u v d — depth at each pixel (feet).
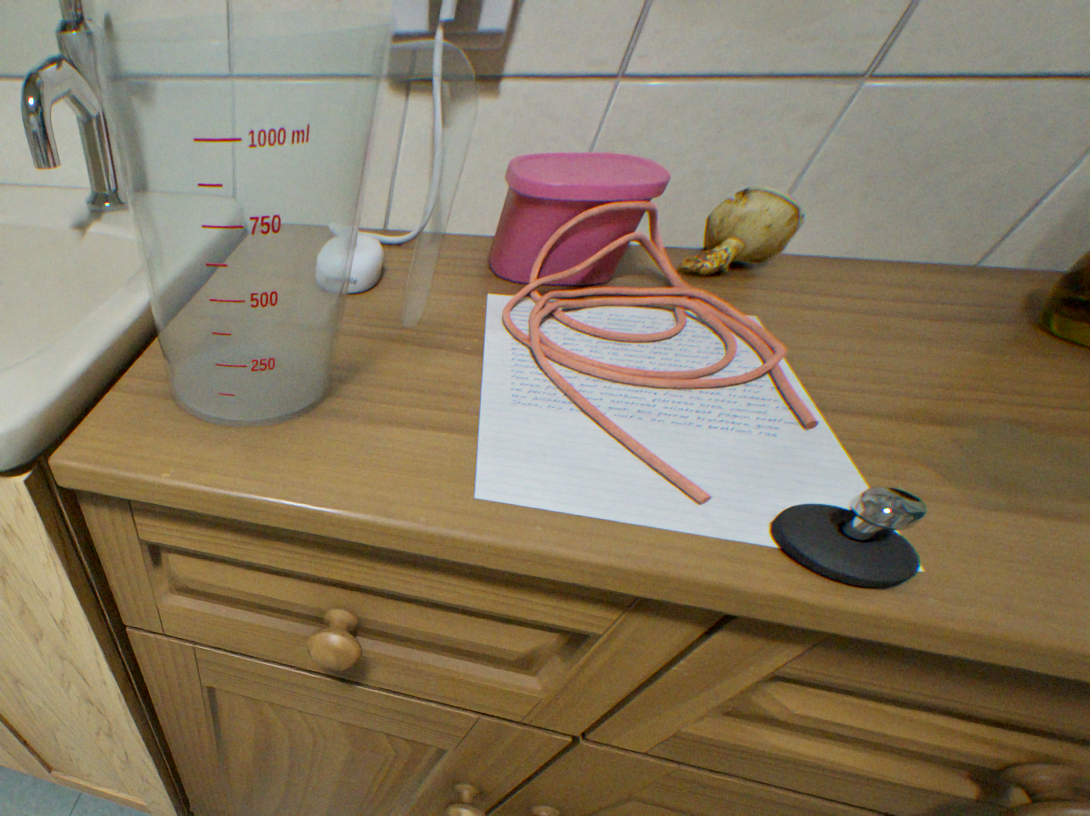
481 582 0.863
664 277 1.290
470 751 1.319
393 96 1.363
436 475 0.837
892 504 0.633
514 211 1.222
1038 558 0.688
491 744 1.261
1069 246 1.215
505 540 0.743
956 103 1.112
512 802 1.475
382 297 1.271
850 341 1.062
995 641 0.631
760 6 1.094
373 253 1.258
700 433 0.882
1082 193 1.152
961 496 0.766
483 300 1.241
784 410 0.916
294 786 1.947
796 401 0.907
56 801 3.217
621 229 1.175
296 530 0.847
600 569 0.725
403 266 1.390
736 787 1.092
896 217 1.261
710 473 0.816
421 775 1.562
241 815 2.568
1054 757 0.799
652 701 0.962
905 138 1.168
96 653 1.398
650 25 1.154
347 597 1.025
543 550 0.733
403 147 1.433
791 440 0.862
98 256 1.533
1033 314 1.108
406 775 1.608
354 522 0.795
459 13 1.162
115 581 1.206
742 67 1.160
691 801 1.187
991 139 1.134
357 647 0.970
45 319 1.745
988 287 1.196
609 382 0.992
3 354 1.867
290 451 0.890
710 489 0.793
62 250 1.564
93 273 1.577
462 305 1.228
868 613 0.654
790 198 1.150
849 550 0.671
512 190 1.231
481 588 0.873
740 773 1.051
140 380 1.057
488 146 1.381
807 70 1.137
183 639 1.348
